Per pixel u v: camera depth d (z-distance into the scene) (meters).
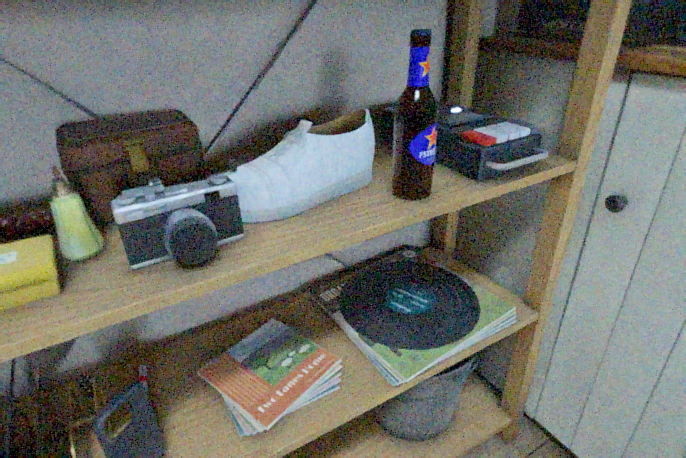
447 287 0.983
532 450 1.132
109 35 0.649
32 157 0.663
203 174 0.644
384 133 0.877
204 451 0.675
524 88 0.917
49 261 0.452
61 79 0.641
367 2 0.835
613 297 0.872
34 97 0.634
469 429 1.077
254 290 0.978
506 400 1.102
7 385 0.784
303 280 1.040
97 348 0.843
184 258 0.483
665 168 0.729
